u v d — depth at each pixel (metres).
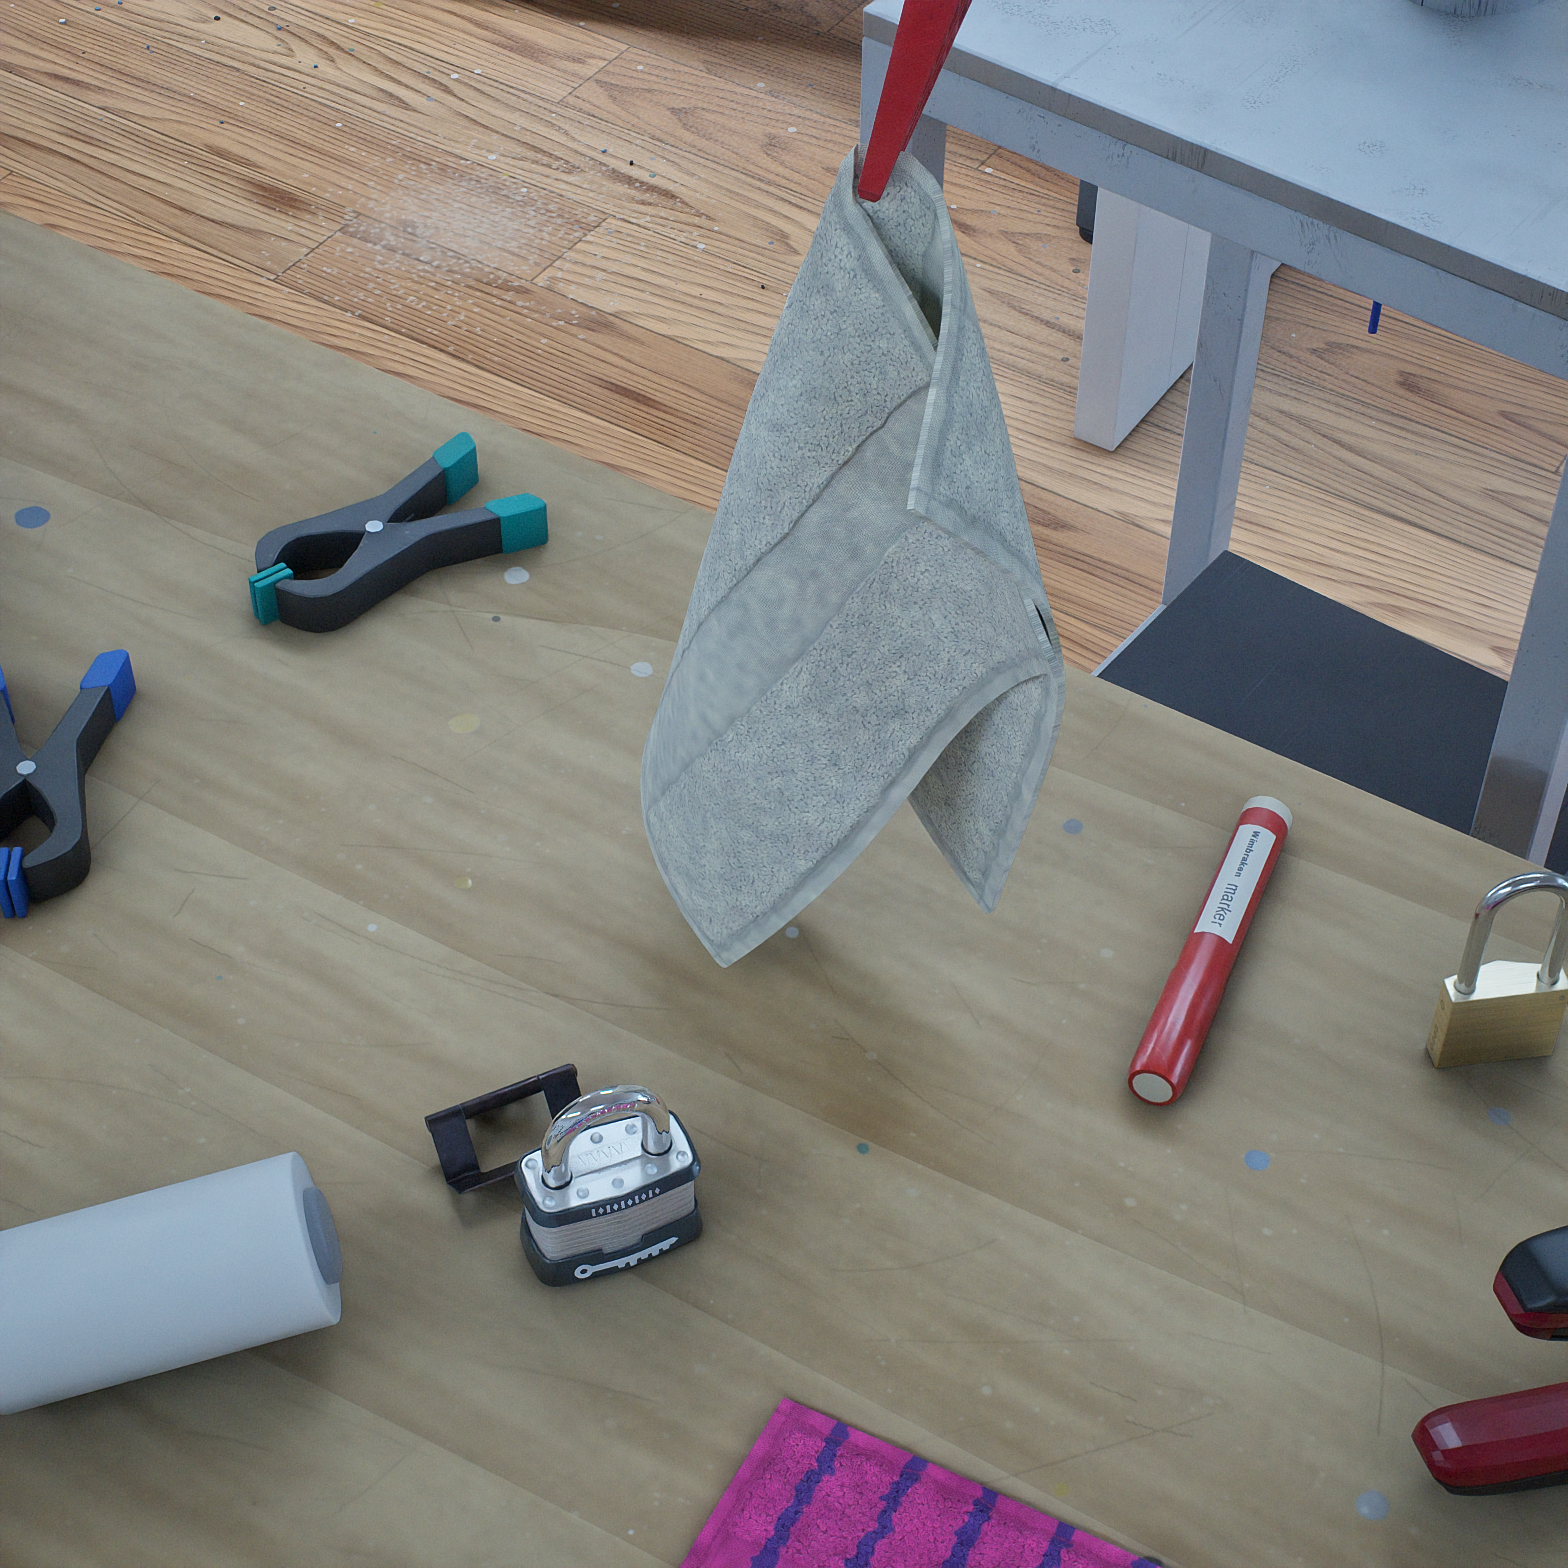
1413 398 2.591
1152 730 1.057
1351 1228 0.900
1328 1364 0.865
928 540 0.828
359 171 2.837
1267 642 1.888
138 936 0.983
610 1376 0.860
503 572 1.117
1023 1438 0.846
